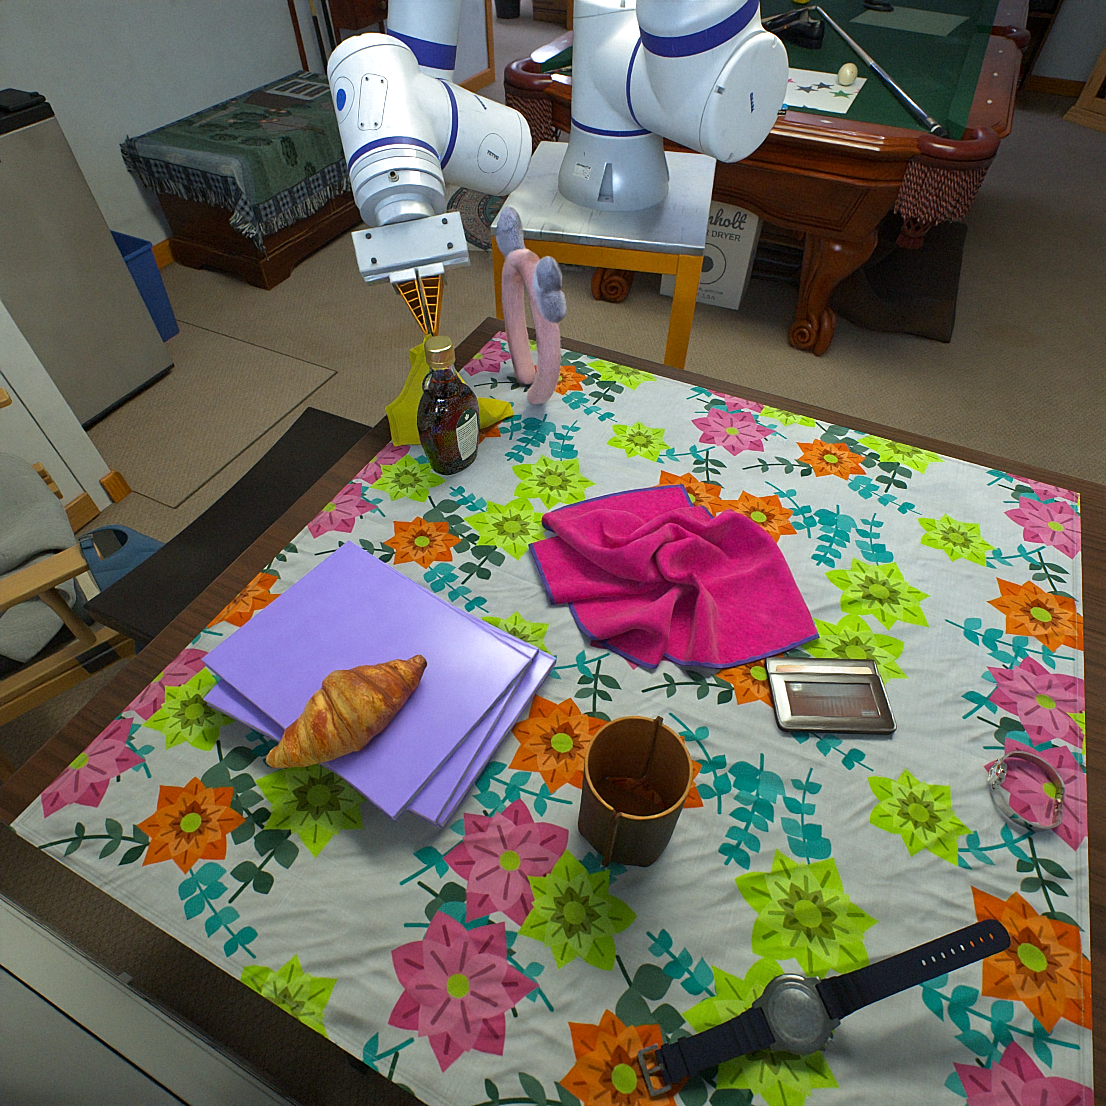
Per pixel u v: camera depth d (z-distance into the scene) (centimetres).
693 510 74.6
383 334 257.7
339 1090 112.0
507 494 78.1
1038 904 50.6
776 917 49.8
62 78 235.1
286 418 224.8
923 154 173.4
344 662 59.2
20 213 180.2
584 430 85.6
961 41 248.4
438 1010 46.0
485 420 83.0
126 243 238.1
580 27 104.8
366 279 74.9
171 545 94.2
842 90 210.1
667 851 52.8
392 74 72.0
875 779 56.7
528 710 60.5
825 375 243.1
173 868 51.7
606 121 111.2
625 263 115.7
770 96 98.3
